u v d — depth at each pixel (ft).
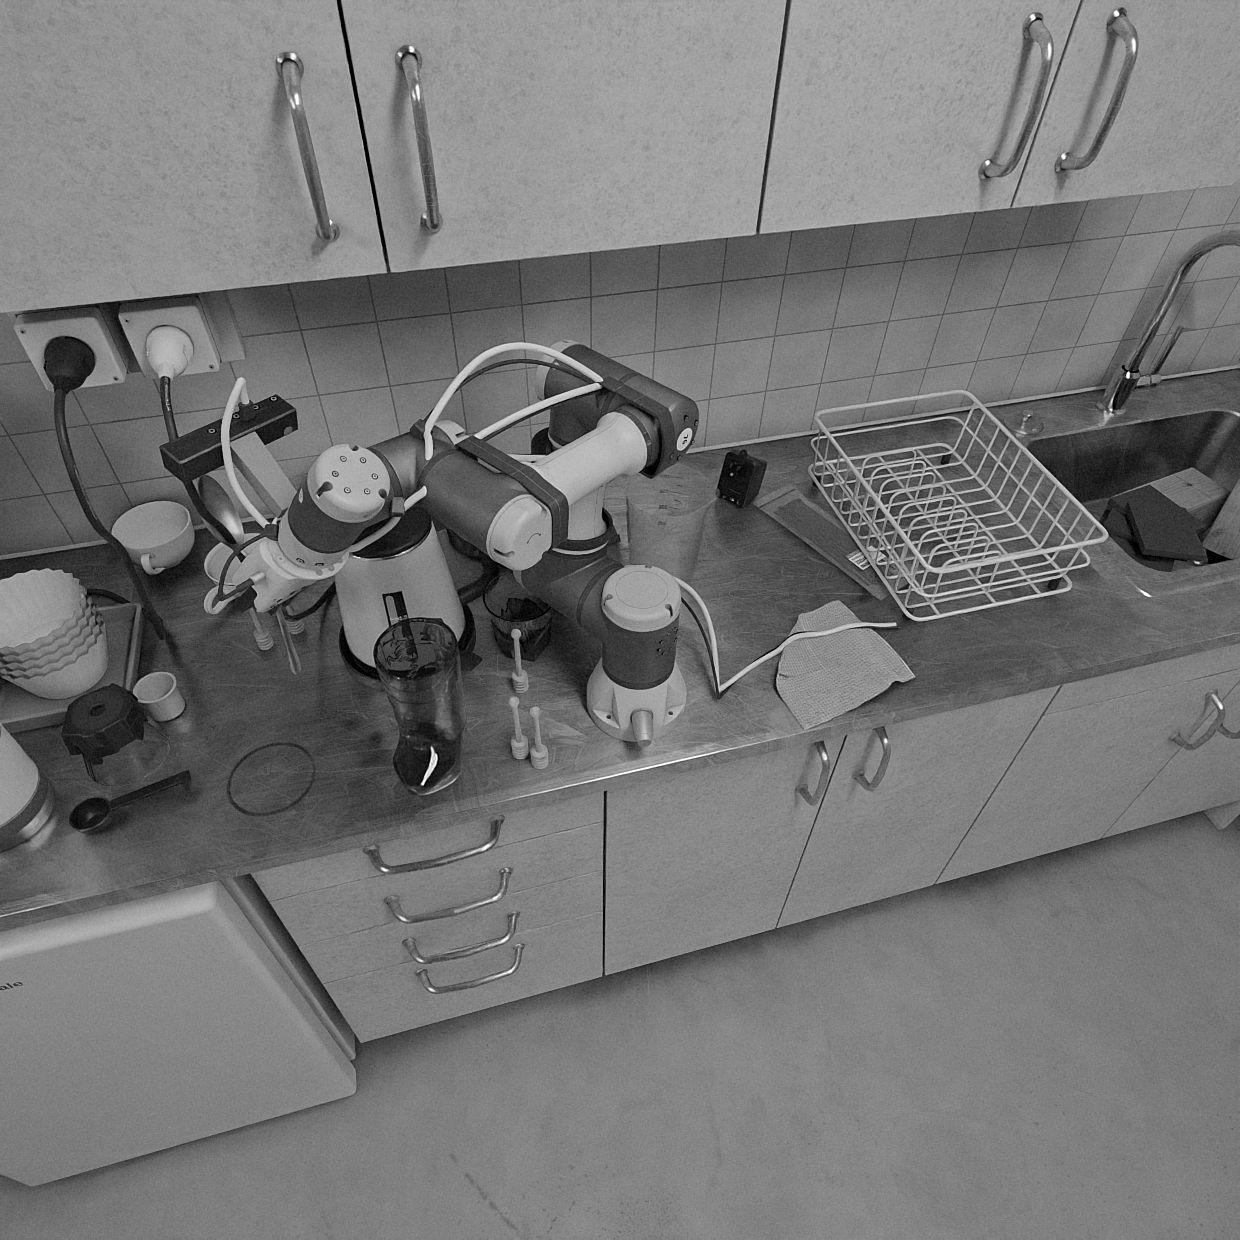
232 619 3.922
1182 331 5.225
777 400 4.757
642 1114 5.238
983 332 4.808
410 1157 5.061
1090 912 6.170
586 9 2.304
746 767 3.906
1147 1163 5.114
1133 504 4.713
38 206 2.287
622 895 4.533
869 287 4.392
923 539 4.389
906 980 5.817
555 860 4.049
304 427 4.095
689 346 4.353
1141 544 4.518
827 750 3.999
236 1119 4.898
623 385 2.724
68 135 2.195
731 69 2.510
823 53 2.547
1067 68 2.782
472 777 3.378
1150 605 4.099
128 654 3.757
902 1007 5.696
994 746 4.461
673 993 5.729
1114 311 4.960
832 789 4.307
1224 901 6.247
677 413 2.688
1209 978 5.866
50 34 2.045
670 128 2.582
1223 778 5.804
